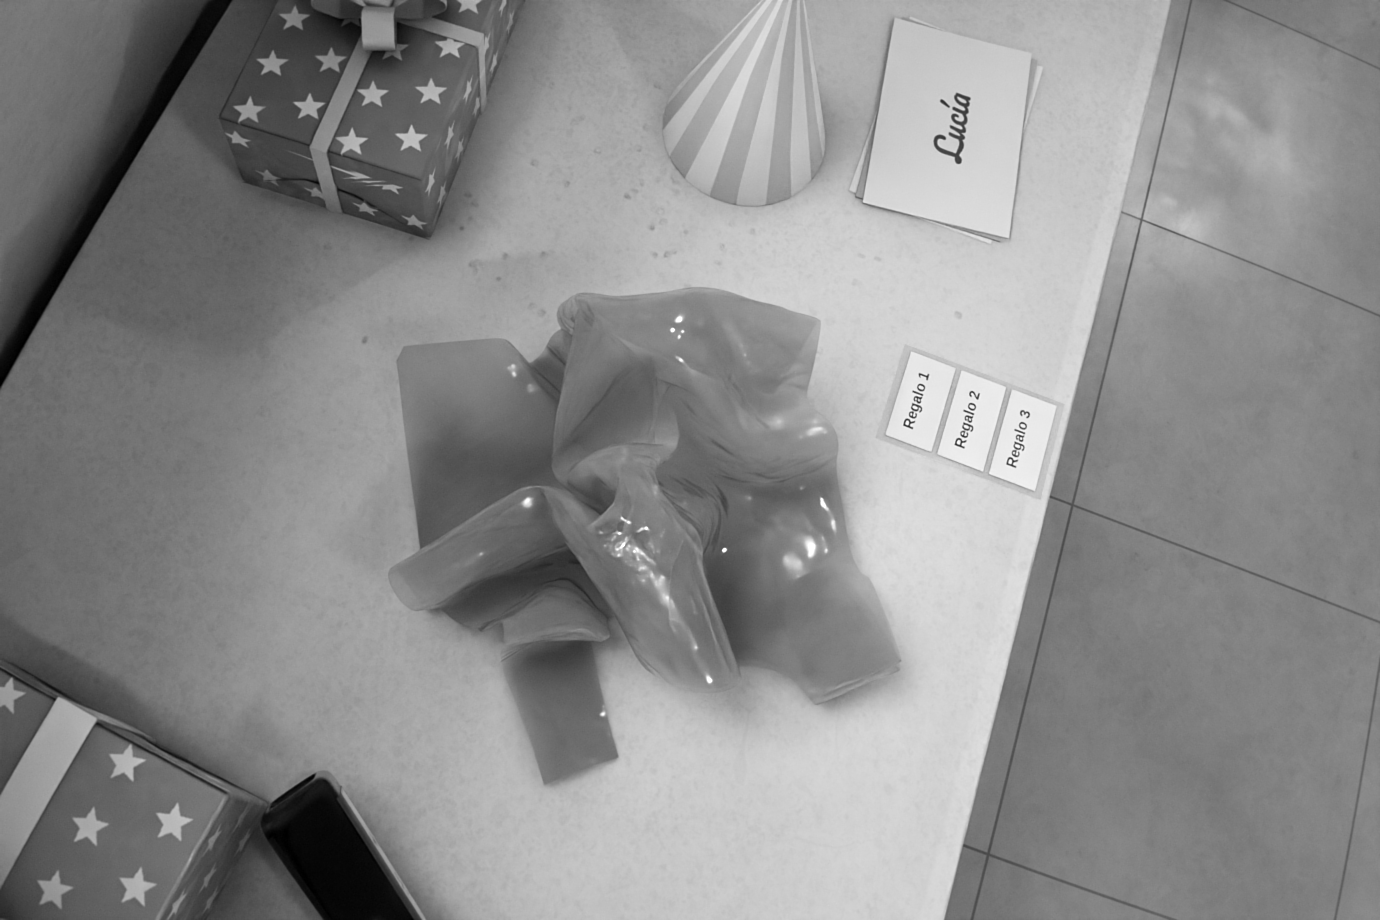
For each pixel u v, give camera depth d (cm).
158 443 68.9
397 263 74.6
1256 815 148.0
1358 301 175.0
